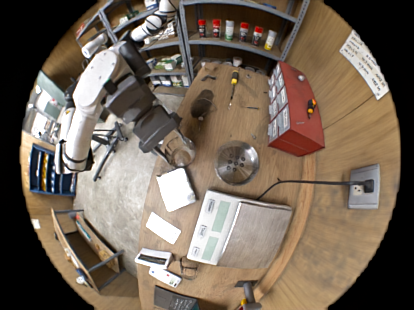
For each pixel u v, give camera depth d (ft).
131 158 4.395
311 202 0.871
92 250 2.276
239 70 1.652
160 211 1.135
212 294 0.777
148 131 0.668
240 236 0.852
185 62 2.871
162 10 0.363
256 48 1.845
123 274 2.363
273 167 1.240
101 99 0.360
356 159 0.371
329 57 0.443
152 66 3.558
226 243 0.839
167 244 1.031
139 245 1.001
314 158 0.995
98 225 3.454
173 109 4.924
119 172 4.242
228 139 1.325
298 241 0.765
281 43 1.928
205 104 1.446
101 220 3.568
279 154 1.276
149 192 1.186
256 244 0.821
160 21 0.511
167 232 1.071
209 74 1.614
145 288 0.726
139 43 0.939
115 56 0.250
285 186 1.181
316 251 0.459
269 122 1.382
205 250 0.858
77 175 4.143
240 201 0.977
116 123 4.341
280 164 1.246
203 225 0.927
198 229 0.917
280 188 1.178
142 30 0.624
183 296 0.713
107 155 4.006
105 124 4.949
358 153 0.348
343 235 0.260
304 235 0.762
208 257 0.835
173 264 0.950
